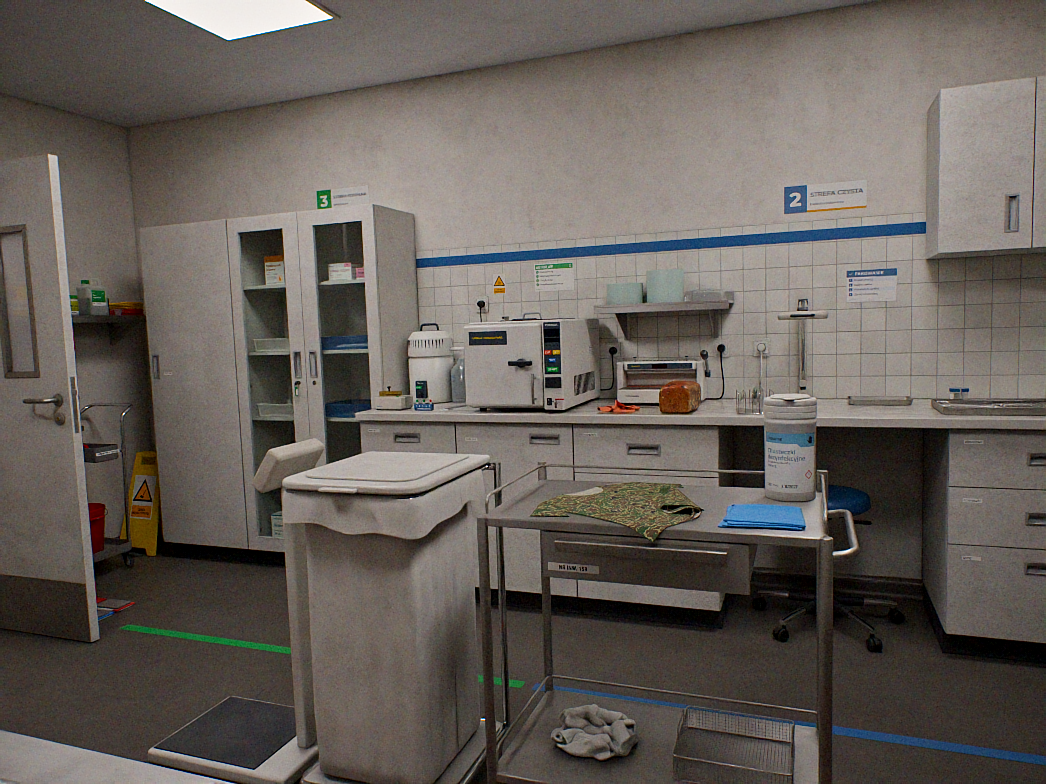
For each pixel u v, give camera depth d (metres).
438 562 1.952
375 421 3.562
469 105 3.930
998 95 2.824
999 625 2.717
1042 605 2.663
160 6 3.014
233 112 4.459
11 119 4.069
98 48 3.451
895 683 2.631
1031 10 3.040
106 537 4.370
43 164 3.051
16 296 3.807
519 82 3.823
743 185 3.492
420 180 4.071
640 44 3.594
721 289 3.564
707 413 3.065
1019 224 2.840
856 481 3.415
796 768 1.752
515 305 3.939
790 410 1.735
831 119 3.335
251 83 4.004
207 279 4.121
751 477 3.577
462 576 2.093
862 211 3.327
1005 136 2.829
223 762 2.186
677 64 3.544
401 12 3.176
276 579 3.983
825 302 3.409
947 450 2.746
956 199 2.905
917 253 3.260
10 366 3.248
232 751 2.240
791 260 3.442
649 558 1.564
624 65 3.630
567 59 3.725
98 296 4.308
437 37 3.462
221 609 3.574
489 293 3.984
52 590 3.274
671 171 3.600
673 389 3.085
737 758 1.800
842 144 3.329
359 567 1.889
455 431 3.425
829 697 1.484
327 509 1.852
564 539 1.643
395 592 1.856
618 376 3.564
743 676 2.722
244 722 2.406
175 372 4.265
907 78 3.217
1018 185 2.830
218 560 4.358
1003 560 2.693
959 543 2.737
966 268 3.200
